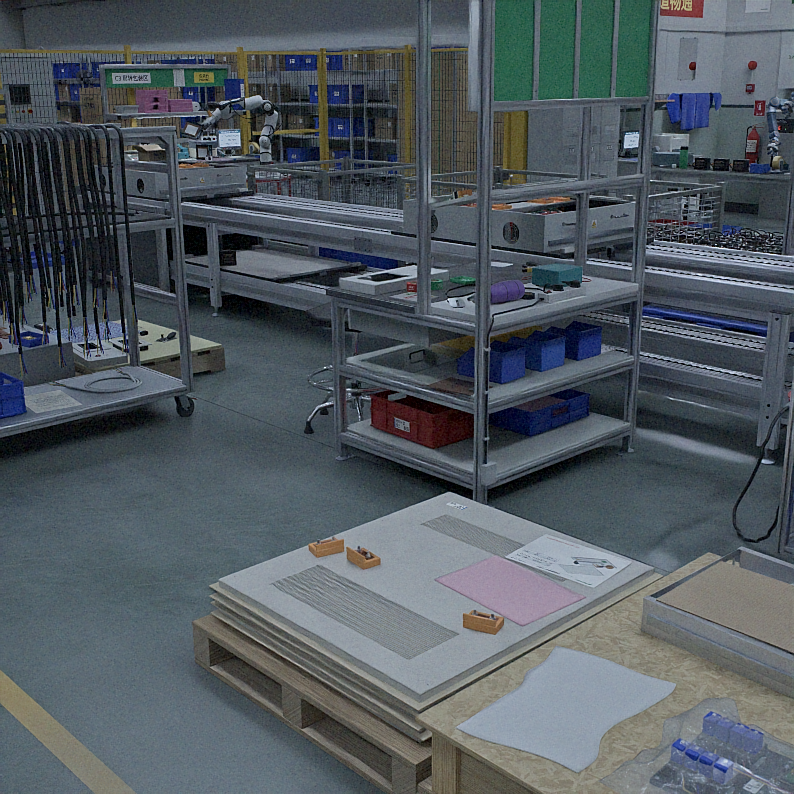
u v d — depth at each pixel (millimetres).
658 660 2431
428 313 4019
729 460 4541
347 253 8404
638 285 4417
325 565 3019
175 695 2849
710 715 2097
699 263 5235
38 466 4544
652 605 2519
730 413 5168
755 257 5238
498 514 3359
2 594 3417
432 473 4154
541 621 2699
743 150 12402
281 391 5597
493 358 4106
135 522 3962
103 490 4272
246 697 2835
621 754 2096
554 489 4241
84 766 2557
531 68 3713
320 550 3066
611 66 4014
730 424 5006
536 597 2818
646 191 4329
